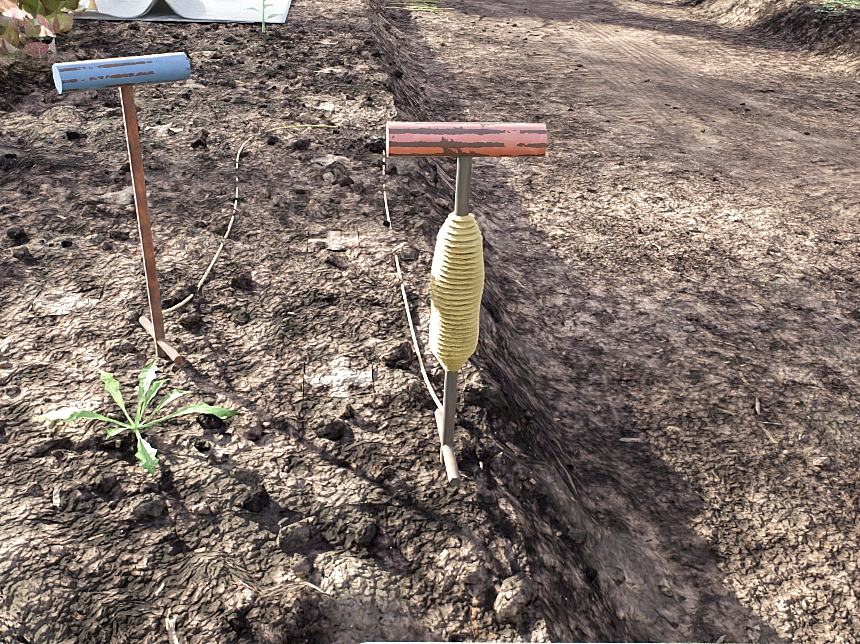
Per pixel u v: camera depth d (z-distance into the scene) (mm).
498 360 703
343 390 590
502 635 422
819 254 1071
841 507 636
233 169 980
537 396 718
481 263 448
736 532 608
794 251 1077
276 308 684
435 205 944
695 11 2911
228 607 405
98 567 433
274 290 712
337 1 2163
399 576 444
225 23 1836
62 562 431
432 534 464
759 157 1431
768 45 2380
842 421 738
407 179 980
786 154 1456
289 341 641
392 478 504
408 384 581
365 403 569
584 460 666
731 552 590
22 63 1401
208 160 1010
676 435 715
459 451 527
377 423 554
